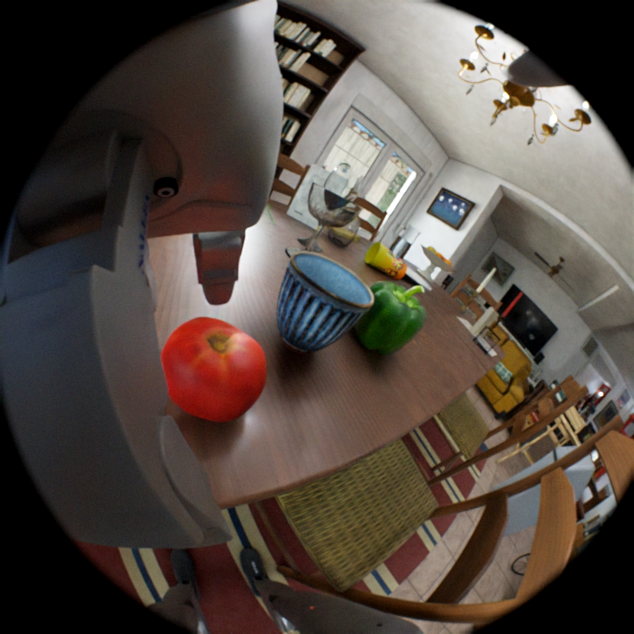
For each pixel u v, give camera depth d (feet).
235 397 0.314
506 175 5.637
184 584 0.587
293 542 1.691
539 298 12.897
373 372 0.819
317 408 0.565
